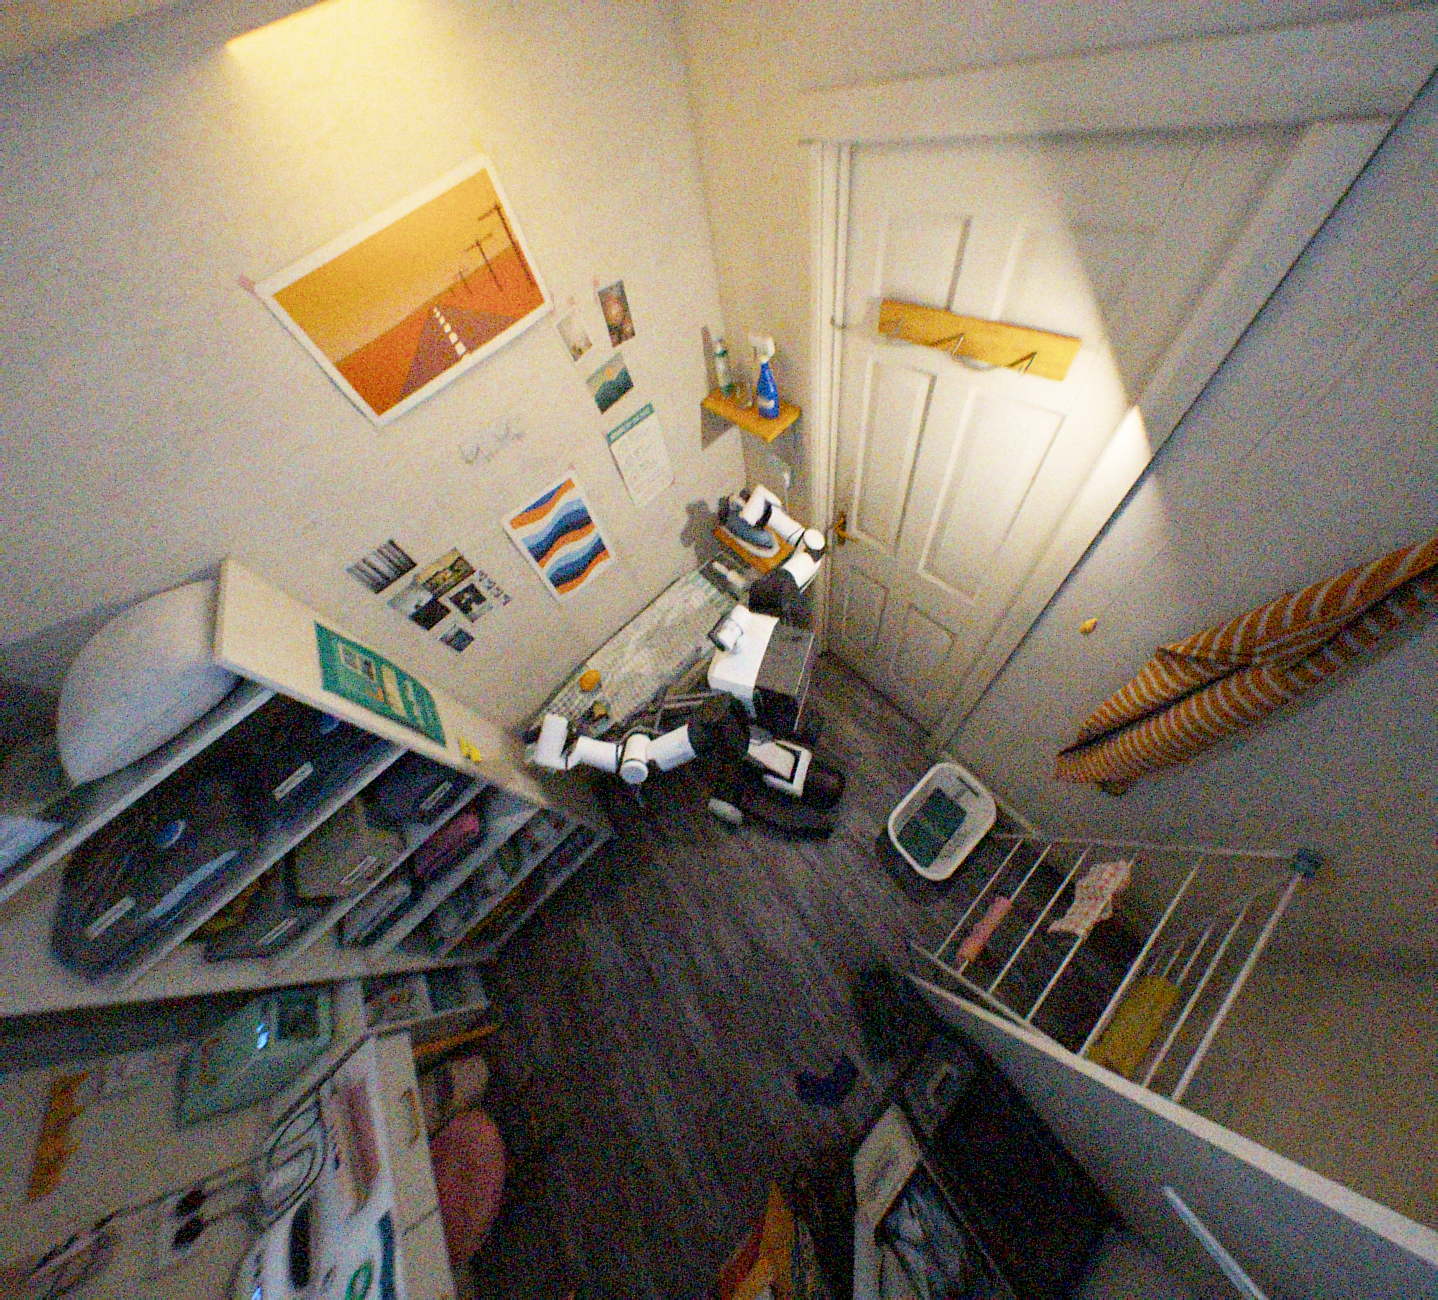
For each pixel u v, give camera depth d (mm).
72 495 774
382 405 981
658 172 1095
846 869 1952
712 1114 1651
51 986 890
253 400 854
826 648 2527
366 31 717
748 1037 1740
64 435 735
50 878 986
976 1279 1144
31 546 774
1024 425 958
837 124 820
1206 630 780
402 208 844
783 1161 1543
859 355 1188
